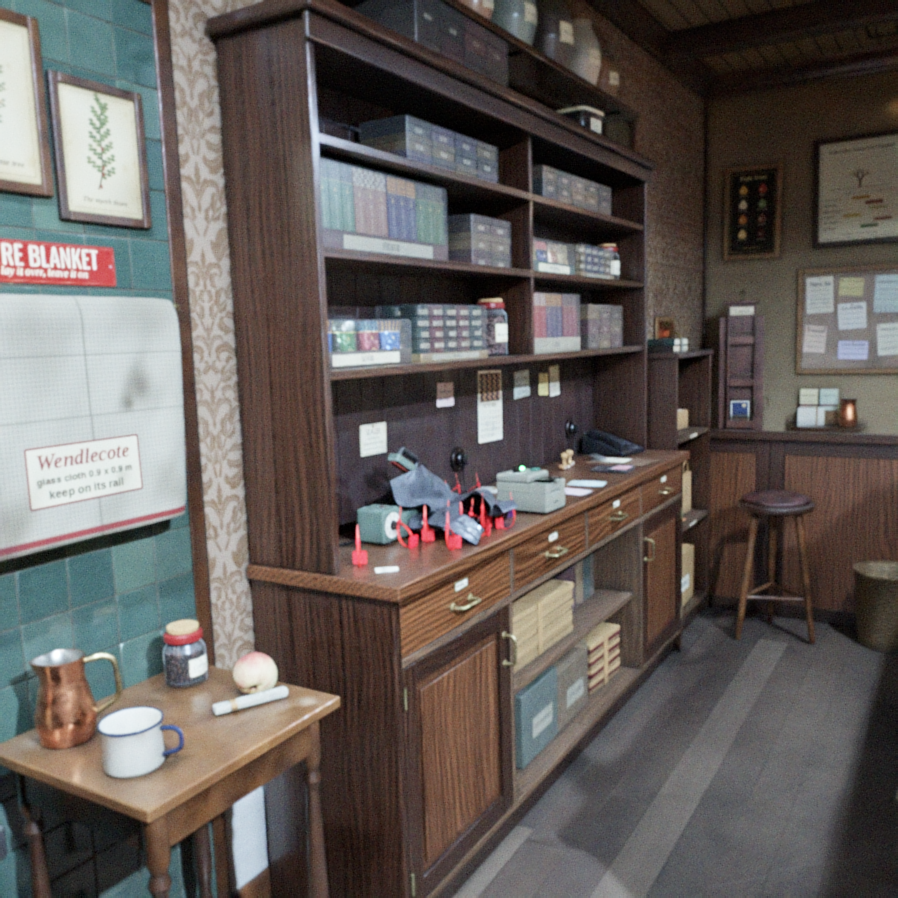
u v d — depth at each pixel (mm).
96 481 1588
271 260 1901
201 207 1901
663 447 3792
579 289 3675
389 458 2277
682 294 5090
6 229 1515
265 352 1947
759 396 5039
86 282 1652
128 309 1637
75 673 1486
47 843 1637
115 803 1314
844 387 5135
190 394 1884
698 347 5443
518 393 3224
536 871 2290
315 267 1841
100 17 1657
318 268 1837
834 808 2545
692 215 5189
